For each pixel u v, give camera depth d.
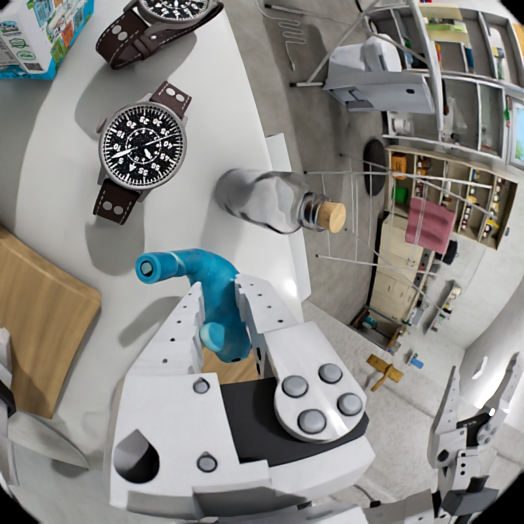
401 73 0.744
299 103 1.150
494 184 1.097
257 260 0.217
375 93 1.010
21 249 0.075
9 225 0.071
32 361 0.083
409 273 2.403
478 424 0.056
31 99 0.052
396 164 2.094
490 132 0.971
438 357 2.550
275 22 0.792
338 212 0.095
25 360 0.078
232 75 0.129
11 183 0.064
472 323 2.091
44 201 0.086
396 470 0.268
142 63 0.089
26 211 0.078
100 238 0.119
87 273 0.119
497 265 1.494
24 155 0.065
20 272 0.072
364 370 0.595
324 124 1.347
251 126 0.158
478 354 1.679
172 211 0.146
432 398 0.401
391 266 1.459
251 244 0.204
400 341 3.167
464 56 0.600
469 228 1.728
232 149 0.156
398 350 3.048
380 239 2.663
